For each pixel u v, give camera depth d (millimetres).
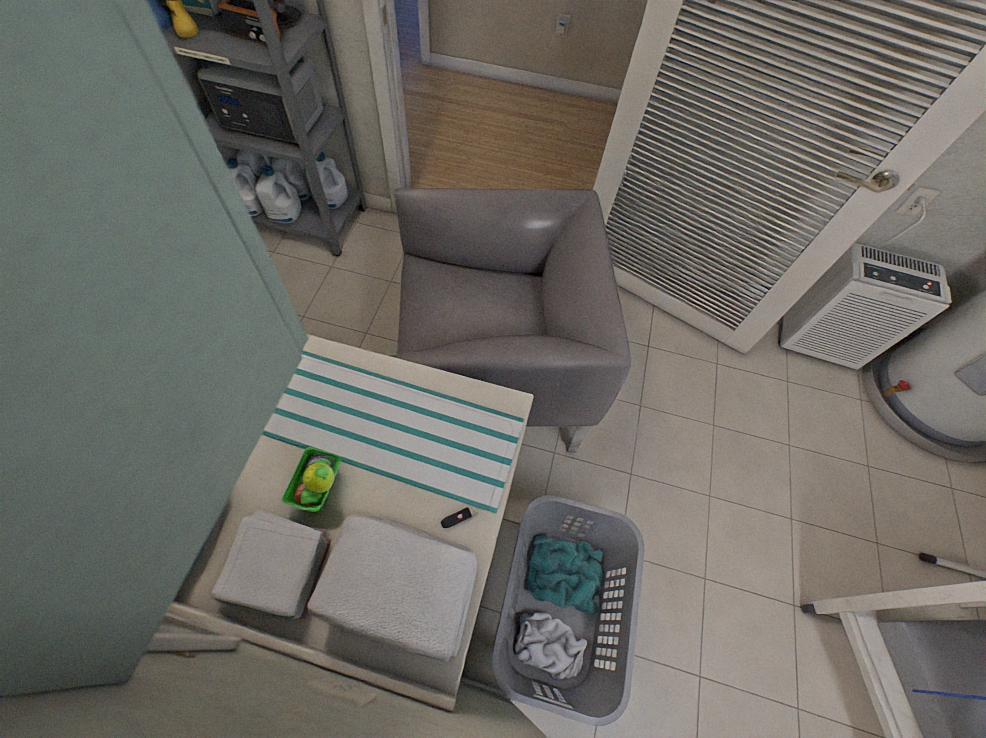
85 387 259
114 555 311
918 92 1285
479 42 3078
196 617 811
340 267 2426
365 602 770
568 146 2925
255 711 395
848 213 1569
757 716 1586
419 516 980
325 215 2228
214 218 320
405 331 1727
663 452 2012
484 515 984
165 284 294
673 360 2226
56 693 295
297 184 2387
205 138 298
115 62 231
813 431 2077
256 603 836
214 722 334
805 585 1781
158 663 453
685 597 1749
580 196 1694
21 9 191
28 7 193
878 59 1498
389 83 2006
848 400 2154
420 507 988
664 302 2310
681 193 2057
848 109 1629
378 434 1056
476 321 1693
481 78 3233
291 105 1775
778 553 1832
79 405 259
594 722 1342
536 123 3021
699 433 2057
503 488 1012
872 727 1584
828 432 2077
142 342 289
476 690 1420
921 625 1440
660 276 2224
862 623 1528
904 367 2071
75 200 229
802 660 1666
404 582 784
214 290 339
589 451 2004
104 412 275
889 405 2142
